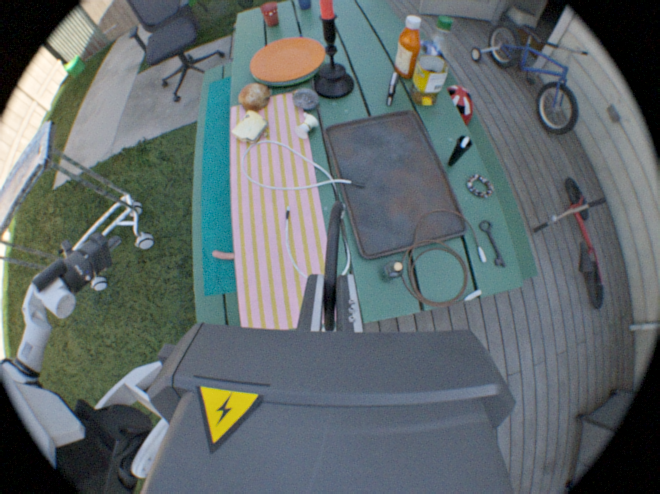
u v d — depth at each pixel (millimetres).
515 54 1240
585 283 1111
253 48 815
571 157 1305
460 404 51
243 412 51
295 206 629
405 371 59
